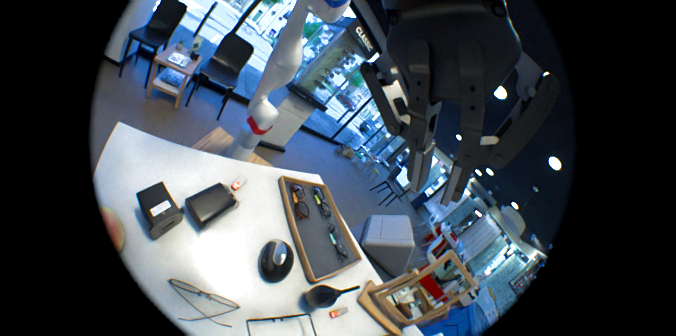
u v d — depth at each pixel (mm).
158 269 68
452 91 64
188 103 1118
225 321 83
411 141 93
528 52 402
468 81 51
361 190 2975
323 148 3214
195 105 1245
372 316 243
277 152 1899
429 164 105
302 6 267
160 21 588
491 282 1416
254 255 245
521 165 1186
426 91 71
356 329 190
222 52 1312
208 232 207
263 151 1696
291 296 213
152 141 202
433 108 83
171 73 930
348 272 369
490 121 1553
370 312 251
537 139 703
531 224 1066
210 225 222
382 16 1902
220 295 124
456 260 242
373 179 4047
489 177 2640
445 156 5557
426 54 61
